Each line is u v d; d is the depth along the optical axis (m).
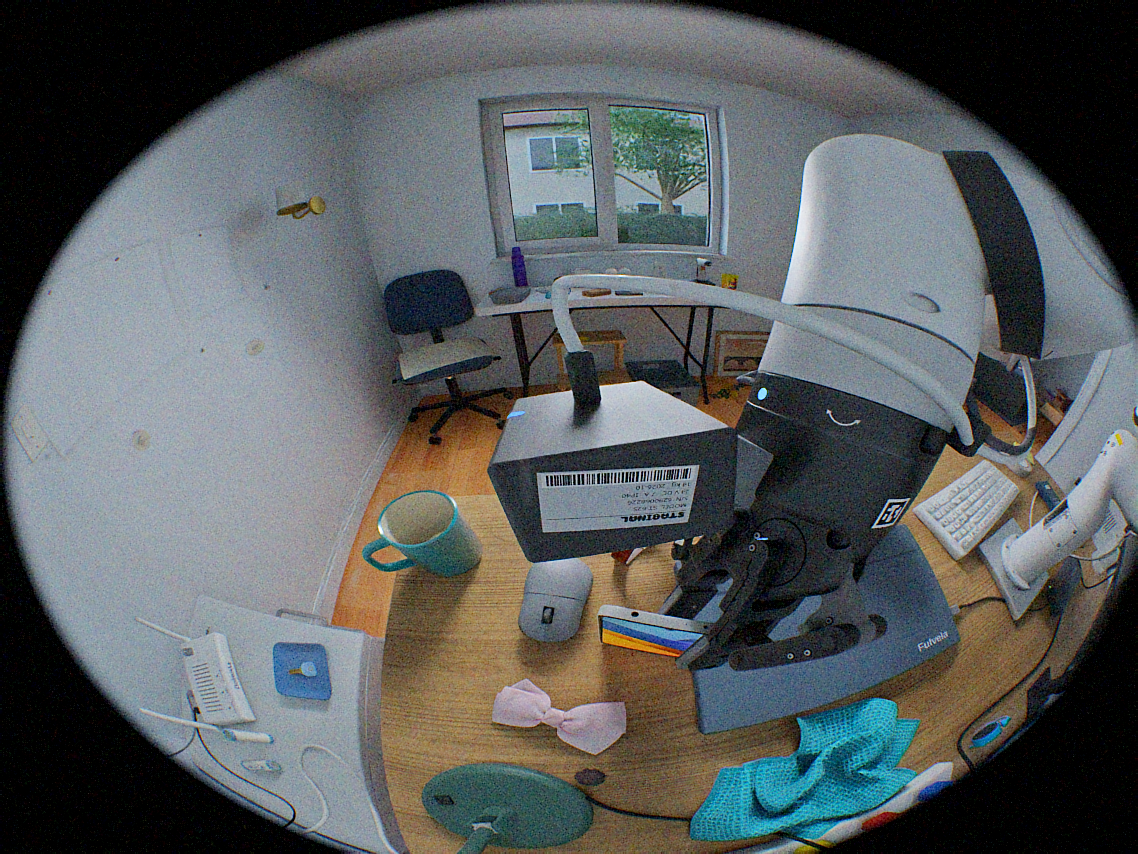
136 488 0.304
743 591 0.107
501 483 0.060
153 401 0.366
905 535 0.297
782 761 0.113
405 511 0.326
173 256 0.285
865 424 0.069
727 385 1.980
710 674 0.211
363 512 1.267
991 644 0.128
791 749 0.129
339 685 0.245
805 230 0.075
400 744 0.151
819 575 0.083
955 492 0.336
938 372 0.056
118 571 0.182
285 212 0.559
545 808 0.091
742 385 1.994
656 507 0.066
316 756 0.127
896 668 0.161
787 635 0.231
